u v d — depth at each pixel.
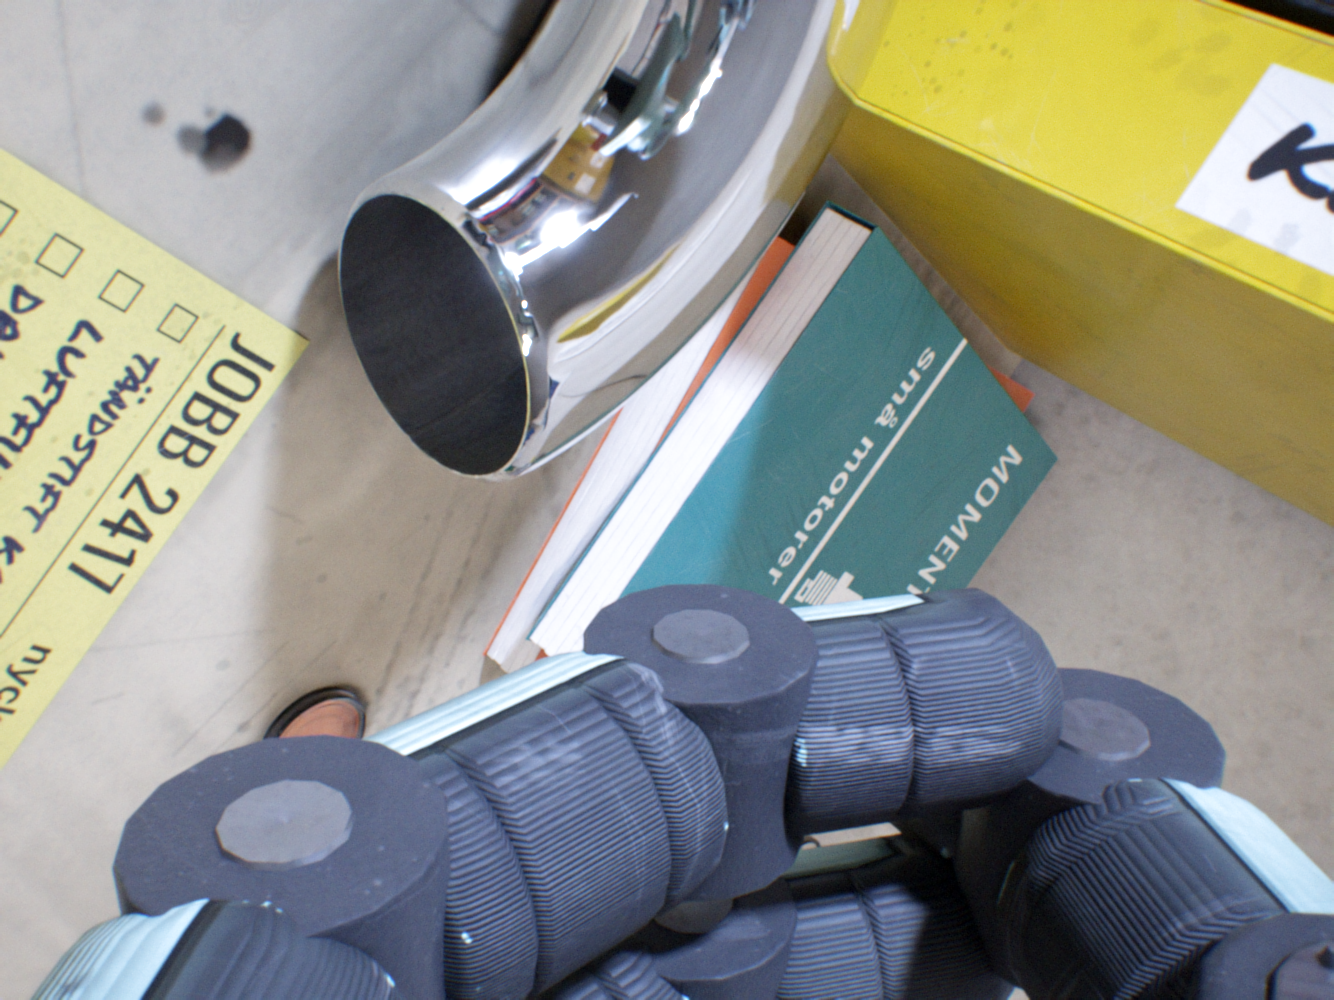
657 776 0.109
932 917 0.135
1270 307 0.310
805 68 0.299
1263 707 0.566
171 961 0.082
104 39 0.269
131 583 0.343
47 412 0.302
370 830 0.095
